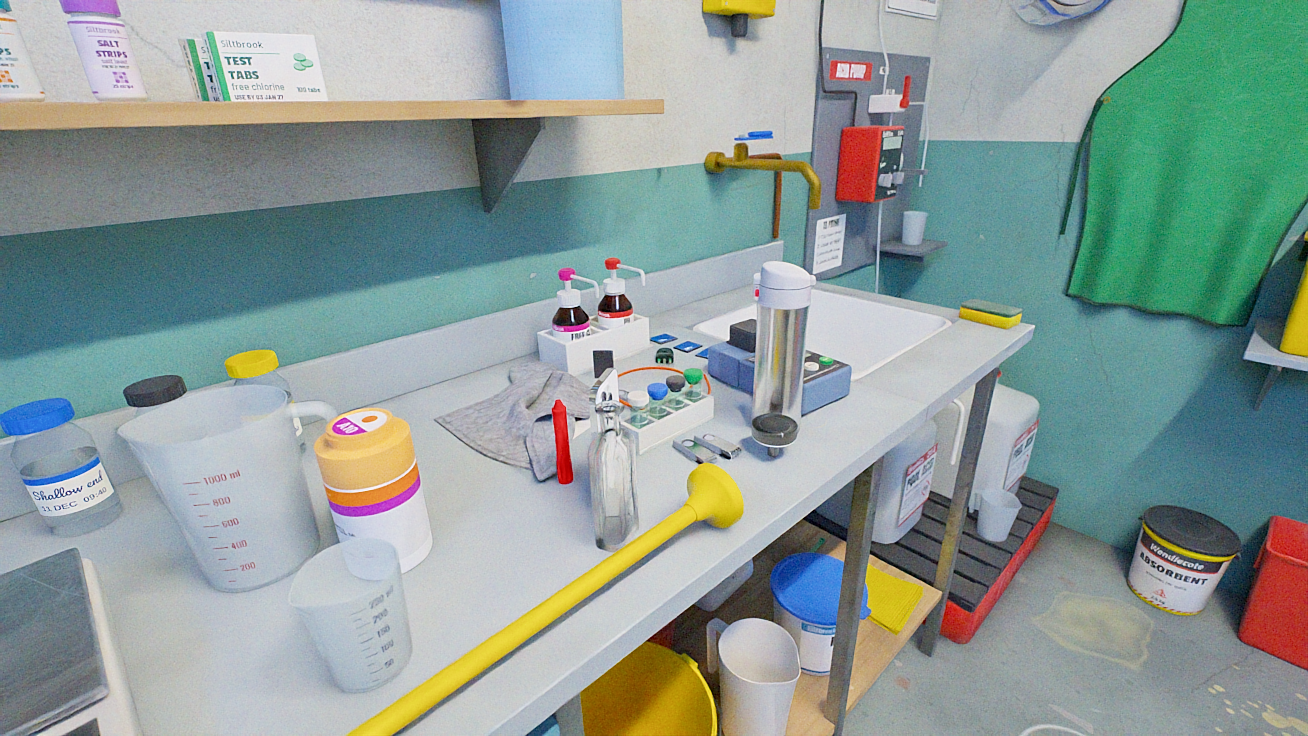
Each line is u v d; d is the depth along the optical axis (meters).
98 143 0.641
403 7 0.806
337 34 0.763
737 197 1.391
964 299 2.003
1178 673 1.462
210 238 0.730
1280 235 1.409
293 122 0.575
